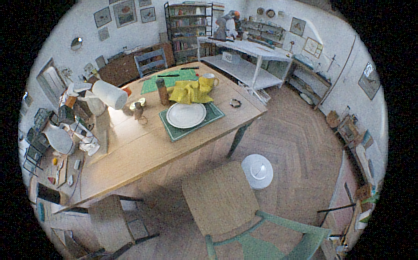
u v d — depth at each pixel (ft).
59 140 0.885
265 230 2.418
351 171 2.688
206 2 4.471
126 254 1.723
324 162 3.513
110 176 1.171
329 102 4.931
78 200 0.834
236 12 3.702
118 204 1.703
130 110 1.912
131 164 1.298
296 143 4.238
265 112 1.901
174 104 1.822
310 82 5.938
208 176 2.167
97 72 4.942
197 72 2.717
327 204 2.298
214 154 4.052
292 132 4.608
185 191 1.994
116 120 1.776
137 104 1.385
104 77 5.345
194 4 4.341
